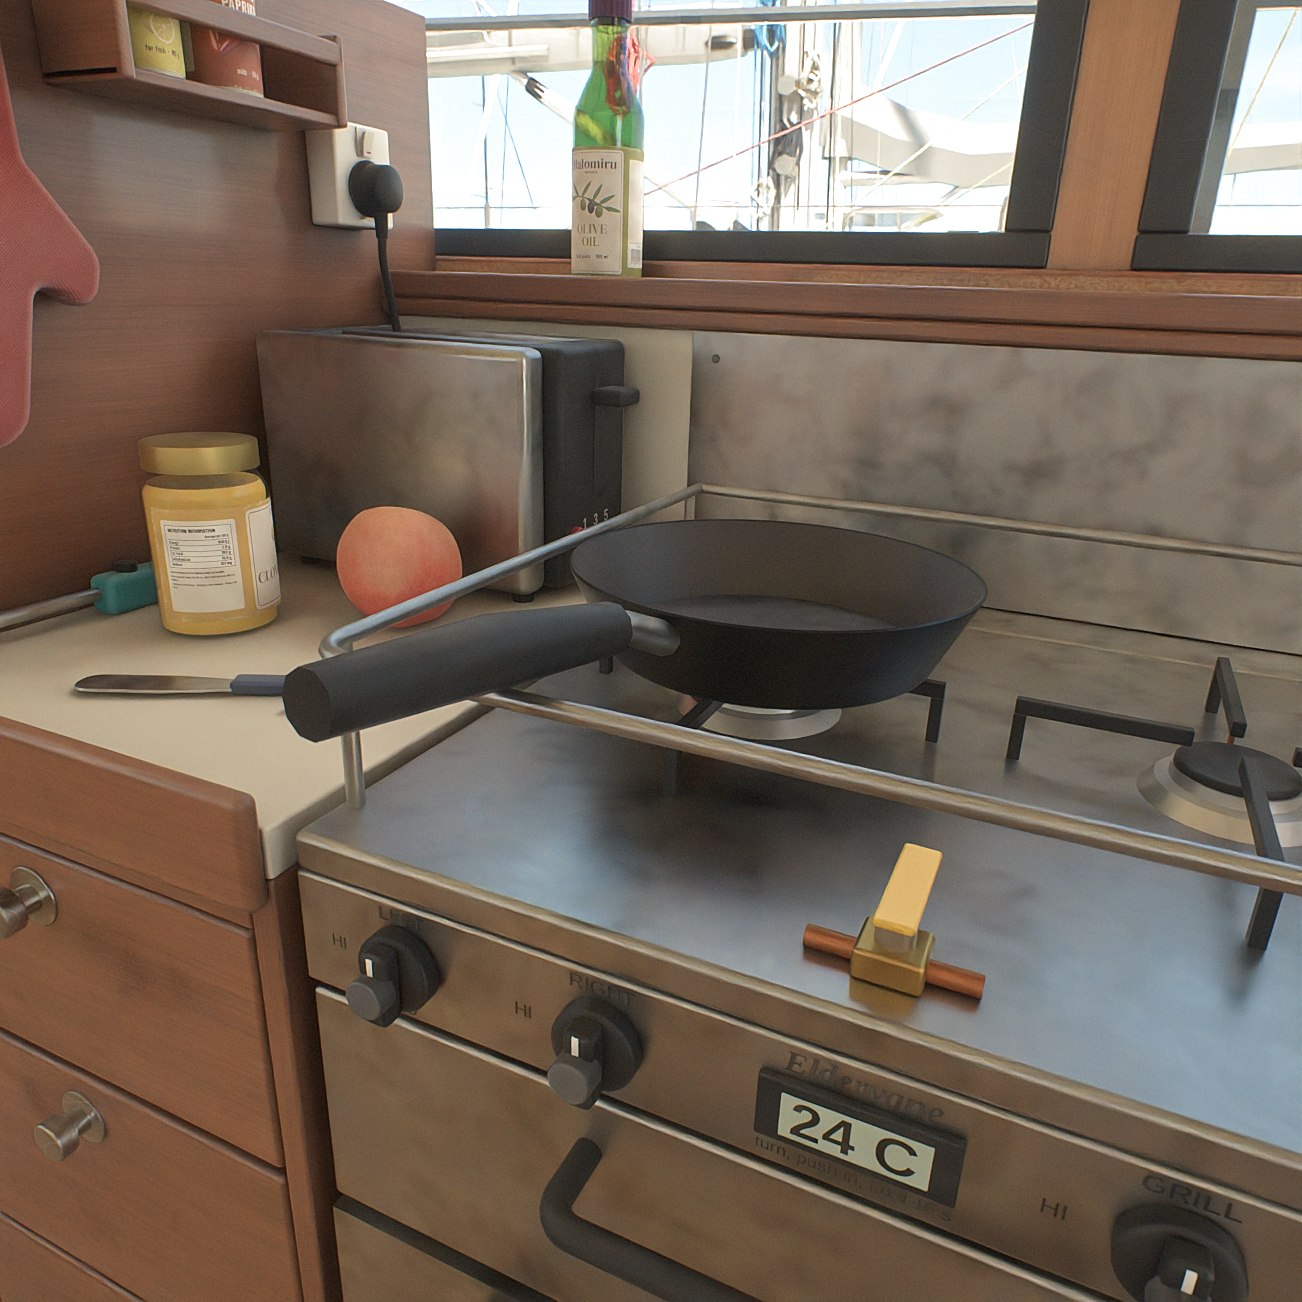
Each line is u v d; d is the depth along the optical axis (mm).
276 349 693
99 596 627
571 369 649
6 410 550
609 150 751
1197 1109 274
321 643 375
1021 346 655
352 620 643
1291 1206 263
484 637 312
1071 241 701
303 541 741
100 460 638
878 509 659
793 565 600
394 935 379
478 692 311
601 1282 398
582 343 688
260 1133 470
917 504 714
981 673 590
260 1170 482
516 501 652
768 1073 323
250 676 525
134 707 503
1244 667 615
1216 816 419
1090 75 666
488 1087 391
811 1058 317
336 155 737
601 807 422
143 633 607
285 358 692
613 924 345
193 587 586
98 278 587
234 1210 504
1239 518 629
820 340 708
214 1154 495
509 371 623
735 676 430
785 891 367
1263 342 587
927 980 318
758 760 299
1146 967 332
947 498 704
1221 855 250
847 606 582
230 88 618
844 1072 313
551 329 799
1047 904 365
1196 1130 269
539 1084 378
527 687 571
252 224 714
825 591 591
